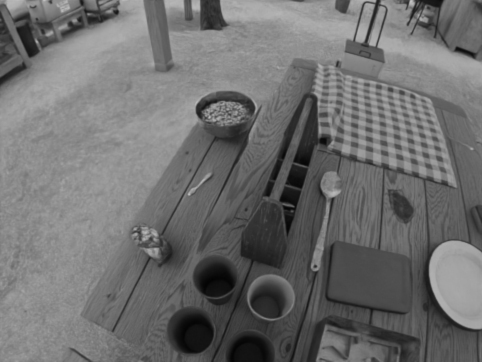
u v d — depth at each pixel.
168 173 1.213
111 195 1.671
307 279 0.632
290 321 0.568
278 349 0.529
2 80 2.713
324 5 4.518
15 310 1.155
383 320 0.564
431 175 0.847
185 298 0.595
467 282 0.593
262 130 0.968
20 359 1.006
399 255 0.650
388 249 0.683
